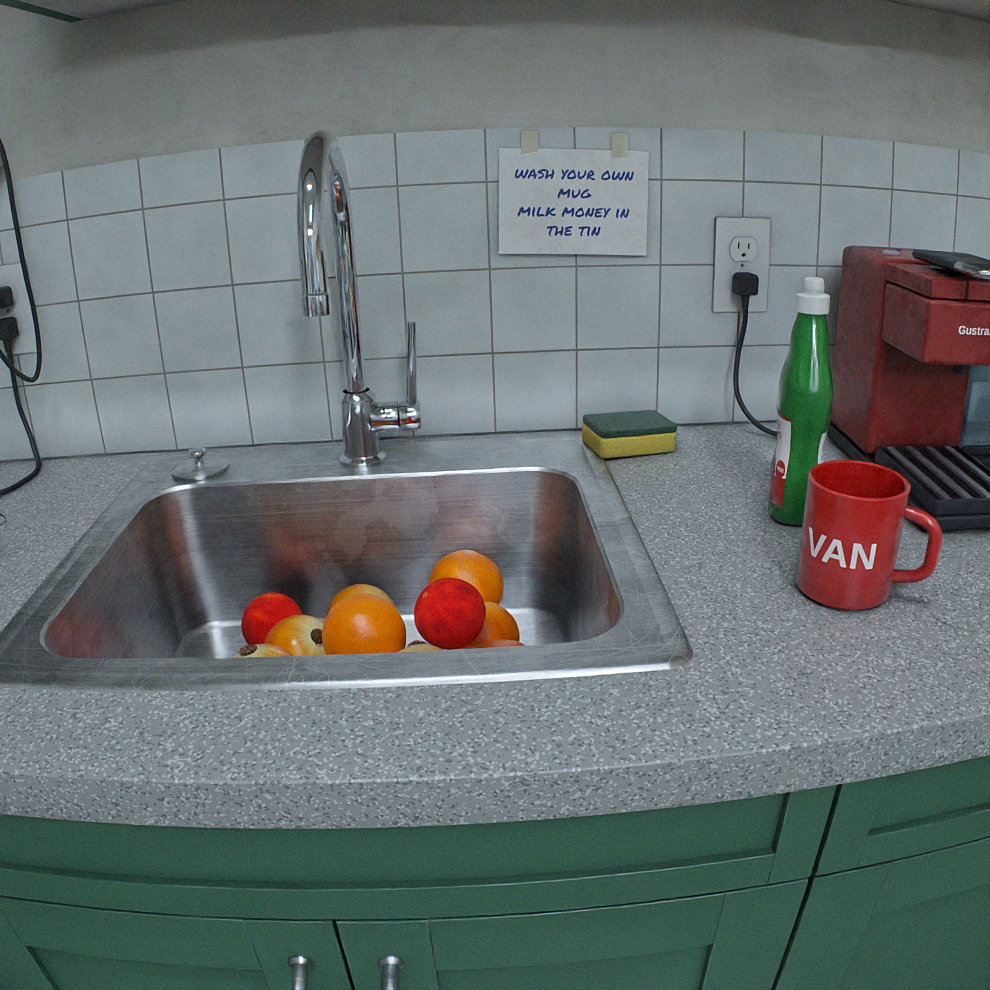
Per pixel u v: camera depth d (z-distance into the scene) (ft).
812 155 2.869
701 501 2.564
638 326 3.100
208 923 1.788
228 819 1.472
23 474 2.987
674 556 2.229
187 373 3.062
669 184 2.895
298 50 2.652
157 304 2.948
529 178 2.854
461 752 1.517
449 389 3.155
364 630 2.400
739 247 2.977
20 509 2.657
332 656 1.814
